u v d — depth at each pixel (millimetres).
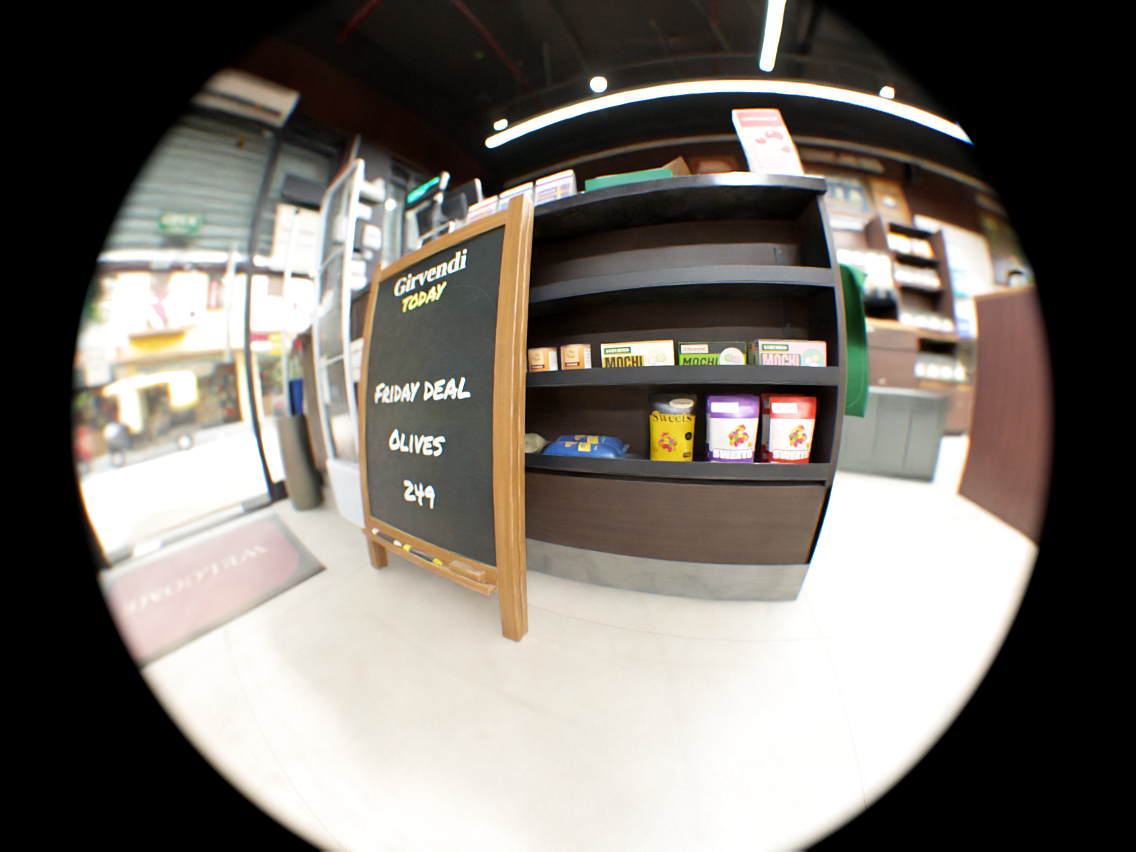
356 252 1328
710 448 502
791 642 339
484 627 499
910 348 1082
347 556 699
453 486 514
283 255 949
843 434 979
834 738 128
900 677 142
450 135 1815
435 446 533
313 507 998
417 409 557
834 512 715
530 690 351
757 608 455
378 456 624
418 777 166
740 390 542
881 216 1041
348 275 697
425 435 546
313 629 392
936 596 222
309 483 992
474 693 337
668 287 458
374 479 635
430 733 246
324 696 248
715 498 488
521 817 132
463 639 461
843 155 1160
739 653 360
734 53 627
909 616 234
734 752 183
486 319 485
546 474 624
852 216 1358
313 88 582
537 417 749
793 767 121
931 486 602
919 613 222
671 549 541
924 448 653
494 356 476
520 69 1395
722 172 1781
